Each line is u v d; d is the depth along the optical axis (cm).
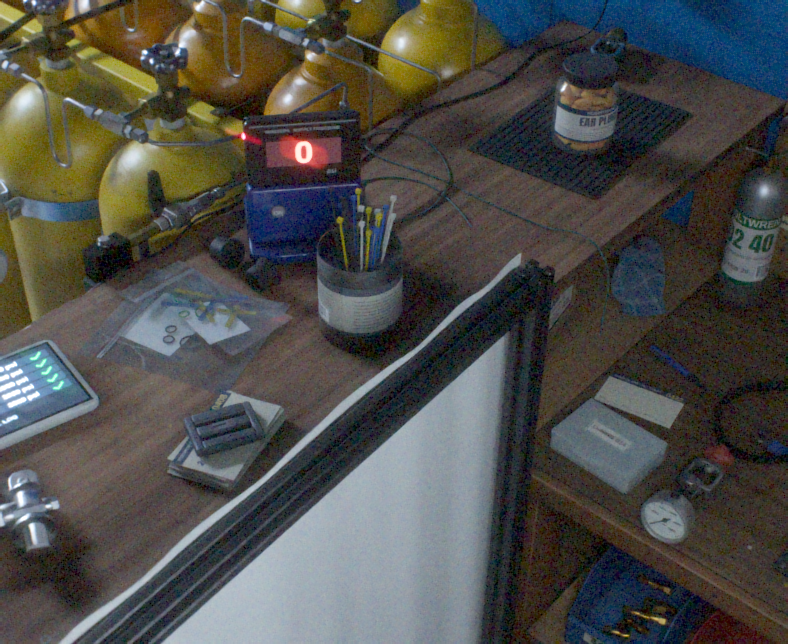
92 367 145.6
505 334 131.0
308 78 194.7
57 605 119.4
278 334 150.9
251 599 108.1
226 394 140.2
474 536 145.6
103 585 121.3
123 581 121.7
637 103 195.0
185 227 172.9
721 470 172.2
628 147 184.7
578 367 192.8
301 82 195.6
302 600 116.3
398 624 138.5
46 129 185.3
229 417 136.4
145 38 219.0
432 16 210.5
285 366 146.4
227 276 159.6
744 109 194.9
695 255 216.0
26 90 189.6
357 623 130.4
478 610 158.8
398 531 128.1
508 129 188.3
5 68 177.3
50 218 191.1
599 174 179.0
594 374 191.6
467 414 130.6
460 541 143.6
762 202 191.1
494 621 158.3
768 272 202.2
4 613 118.6
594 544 225.5
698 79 202.2
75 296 201.0
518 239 167.0
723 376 191.8
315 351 148.5
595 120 178.4
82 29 219.5
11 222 198.5
